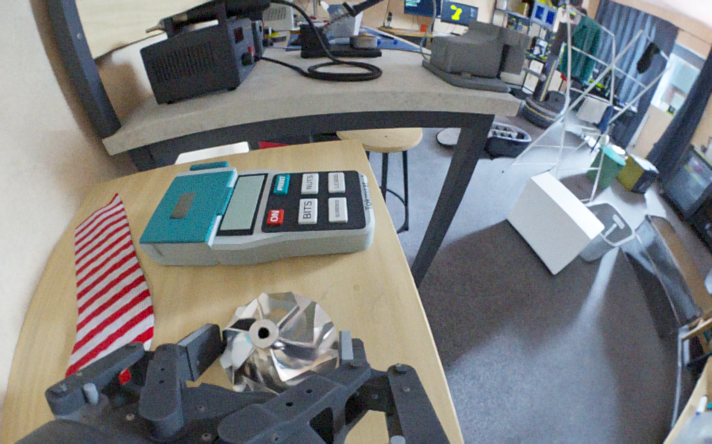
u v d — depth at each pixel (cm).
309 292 16.9
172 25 25.0
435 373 13.0
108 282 15.6
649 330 74.5
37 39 10.4
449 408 11.4
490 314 97.2
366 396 8.6
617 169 145.1
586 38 82.7
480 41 32.0
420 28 243.7
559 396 67.0
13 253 11.4
